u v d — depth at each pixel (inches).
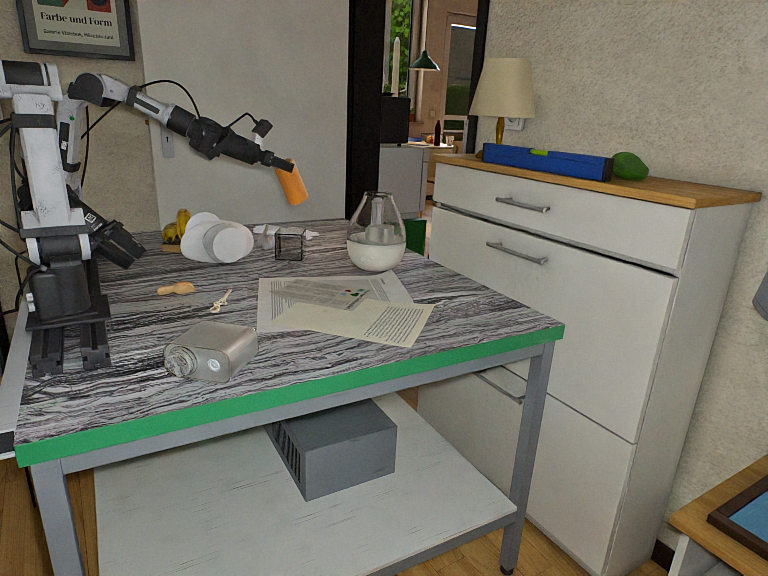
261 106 87.72
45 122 33.79
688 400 48.61
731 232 42.76
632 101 51.24
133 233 65.89
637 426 45.02
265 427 59.48
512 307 47.30
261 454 55.72
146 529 45.44
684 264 40.39
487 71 56.61
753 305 41.29
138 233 66.00
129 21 78.04
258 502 49.09
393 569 43.98
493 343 40.48
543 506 56.13
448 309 46.10
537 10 59.22
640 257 42.50
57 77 35.14
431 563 54.39
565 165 47.64
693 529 36.15
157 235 65.50
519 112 56.12
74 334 37.99
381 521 47.55
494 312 45.93
